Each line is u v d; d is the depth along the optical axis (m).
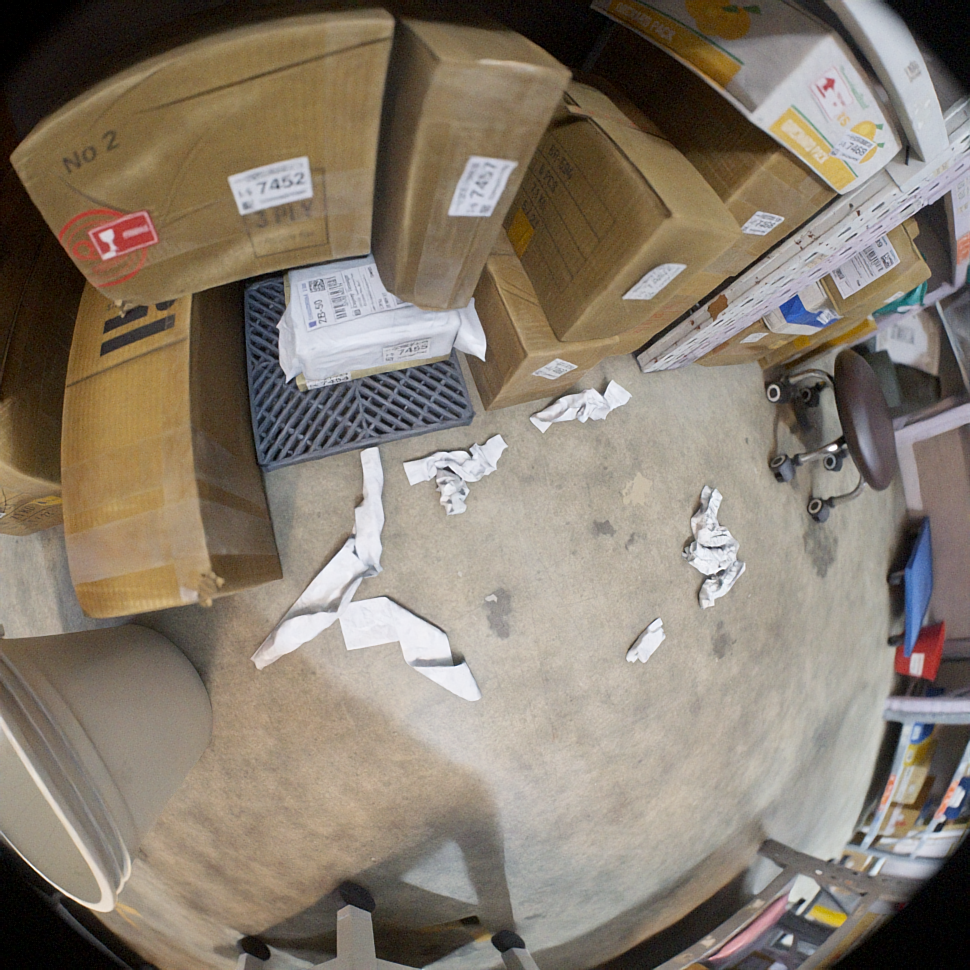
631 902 0.400
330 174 0.222
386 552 0.486
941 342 0.711
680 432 0.655
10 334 0.157
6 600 0.266
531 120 0.189
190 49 0.077
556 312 0.392
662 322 0.540
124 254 0.186
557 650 0.510
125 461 0.235
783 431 0.761
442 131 0.187
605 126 0.232
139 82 0.071
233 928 0.201
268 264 0.290
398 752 0.423
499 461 0.552
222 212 0.209
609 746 0.491
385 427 0.492
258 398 0.457
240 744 0.367
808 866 0.292
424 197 0.242
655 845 0.454
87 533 0.210
